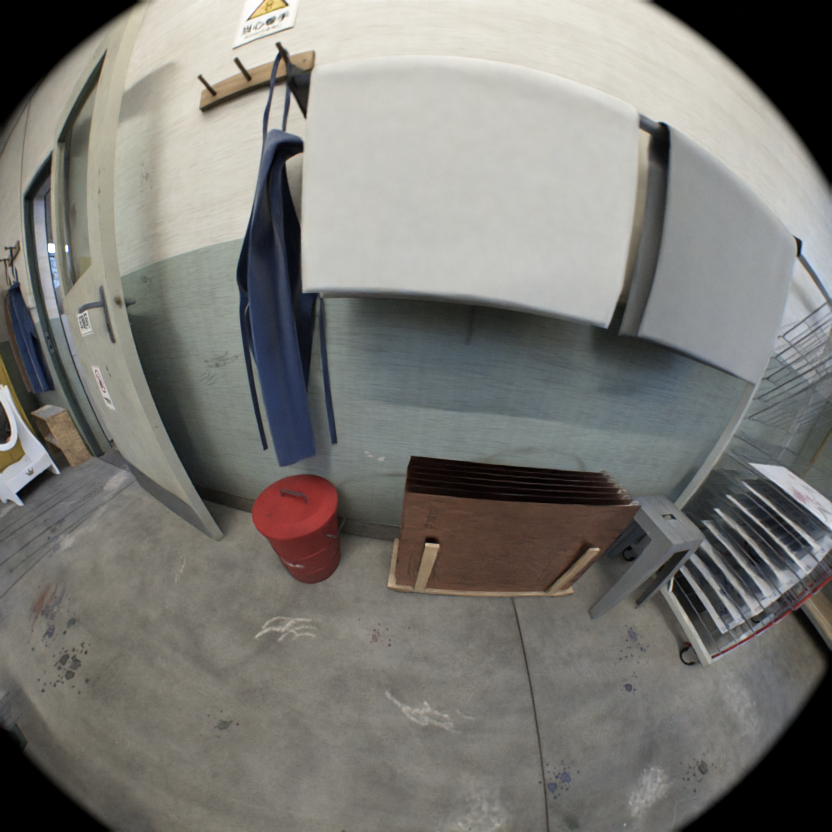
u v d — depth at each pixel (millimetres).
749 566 289
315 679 460
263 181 286
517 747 291
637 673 374
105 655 296
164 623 475
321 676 470
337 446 723
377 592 733
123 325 389
